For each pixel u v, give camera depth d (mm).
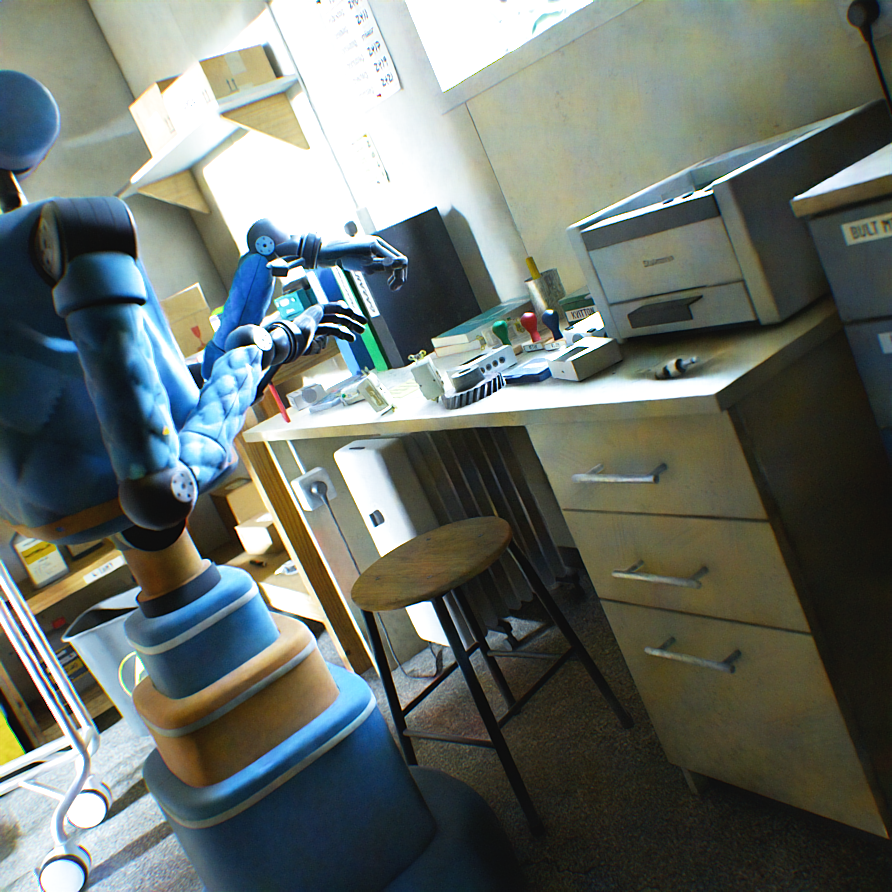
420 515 2402
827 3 1546
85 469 1310
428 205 2596
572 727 2097
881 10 1446
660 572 1488
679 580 1391
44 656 2420
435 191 2545
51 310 1298
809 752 1413
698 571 1394
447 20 2347
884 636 1370
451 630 1786
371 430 1965
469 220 2492
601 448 1459
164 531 1489
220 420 1363
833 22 1553
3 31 3486
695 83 1798
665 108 1874
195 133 2925
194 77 2756
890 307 1152
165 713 1467
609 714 2085
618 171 2037
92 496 1326
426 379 1831
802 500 1292
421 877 1533
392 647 2721
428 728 2346
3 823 2850
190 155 3313
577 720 2114
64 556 3545
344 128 2731
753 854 1554
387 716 2488
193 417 1363
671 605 1505
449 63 2347
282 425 2385
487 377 1772
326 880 1498
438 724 2344
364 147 2693
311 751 1491
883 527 1375
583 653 1973
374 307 2420
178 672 1481
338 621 2753
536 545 2583
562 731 2099
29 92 1379
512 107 2188
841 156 1408
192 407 1385
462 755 2174
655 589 1517
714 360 1338
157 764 1620
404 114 2497
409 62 2388
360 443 2492
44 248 1251
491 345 2149
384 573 1952
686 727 1628
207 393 1387
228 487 3607
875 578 1363
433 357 2400
